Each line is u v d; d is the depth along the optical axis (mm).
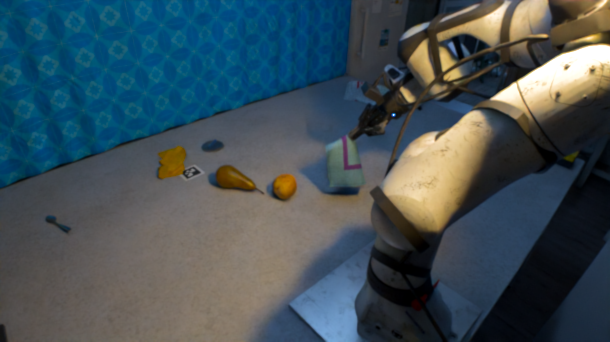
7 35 921
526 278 1751
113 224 942
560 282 1721
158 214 981
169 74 1334
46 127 1116
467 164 414
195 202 1030
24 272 787
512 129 375
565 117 337
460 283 788
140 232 918
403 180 450
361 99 1705
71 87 1108
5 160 1059
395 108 847
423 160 449
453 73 697
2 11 886
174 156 1230
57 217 959
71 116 1154
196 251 866
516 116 363
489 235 922
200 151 1279
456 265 834
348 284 777
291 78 1773
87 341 651
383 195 450
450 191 424
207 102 1497
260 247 882
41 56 1002
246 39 1500
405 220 425
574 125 336
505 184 420
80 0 1013
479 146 404
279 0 1524
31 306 709
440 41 686
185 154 1246
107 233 911
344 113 1577
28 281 765
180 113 1438
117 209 996
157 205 1015
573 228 2073
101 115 1217
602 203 2289
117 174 1148
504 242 899
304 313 714
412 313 608
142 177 1135
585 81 319
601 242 1963
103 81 1181
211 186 1098
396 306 615
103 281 778
